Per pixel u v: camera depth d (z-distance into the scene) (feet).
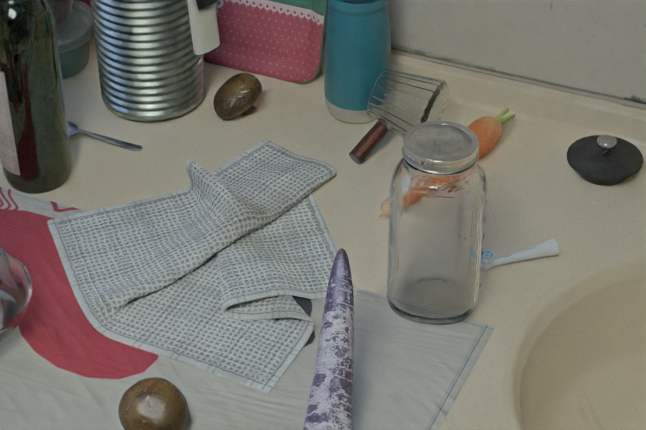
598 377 5.145
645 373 5.204
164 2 5.402
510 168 5.439
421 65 5.777
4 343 4.724
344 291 4.363
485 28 5.641
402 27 5.793
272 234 5.136
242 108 5.622
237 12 5.942
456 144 4.509
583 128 5.613
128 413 4.324
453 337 4.727
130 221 5.197
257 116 5.718
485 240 5.113
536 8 5.504
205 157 5.510
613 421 5.137
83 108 5.772
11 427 4.436
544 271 4.981
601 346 5.114
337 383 4.227
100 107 5.777
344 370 4.250
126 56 5.523
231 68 5.989
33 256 5.063
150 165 5.474
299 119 5.700
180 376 4.599
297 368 4.622
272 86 5.882
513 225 5.176
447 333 4.742
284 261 5.007
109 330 4.752
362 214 5.233
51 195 5.336
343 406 4.205
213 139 5.600
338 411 4.191
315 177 5.327
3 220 5.220
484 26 5.638
